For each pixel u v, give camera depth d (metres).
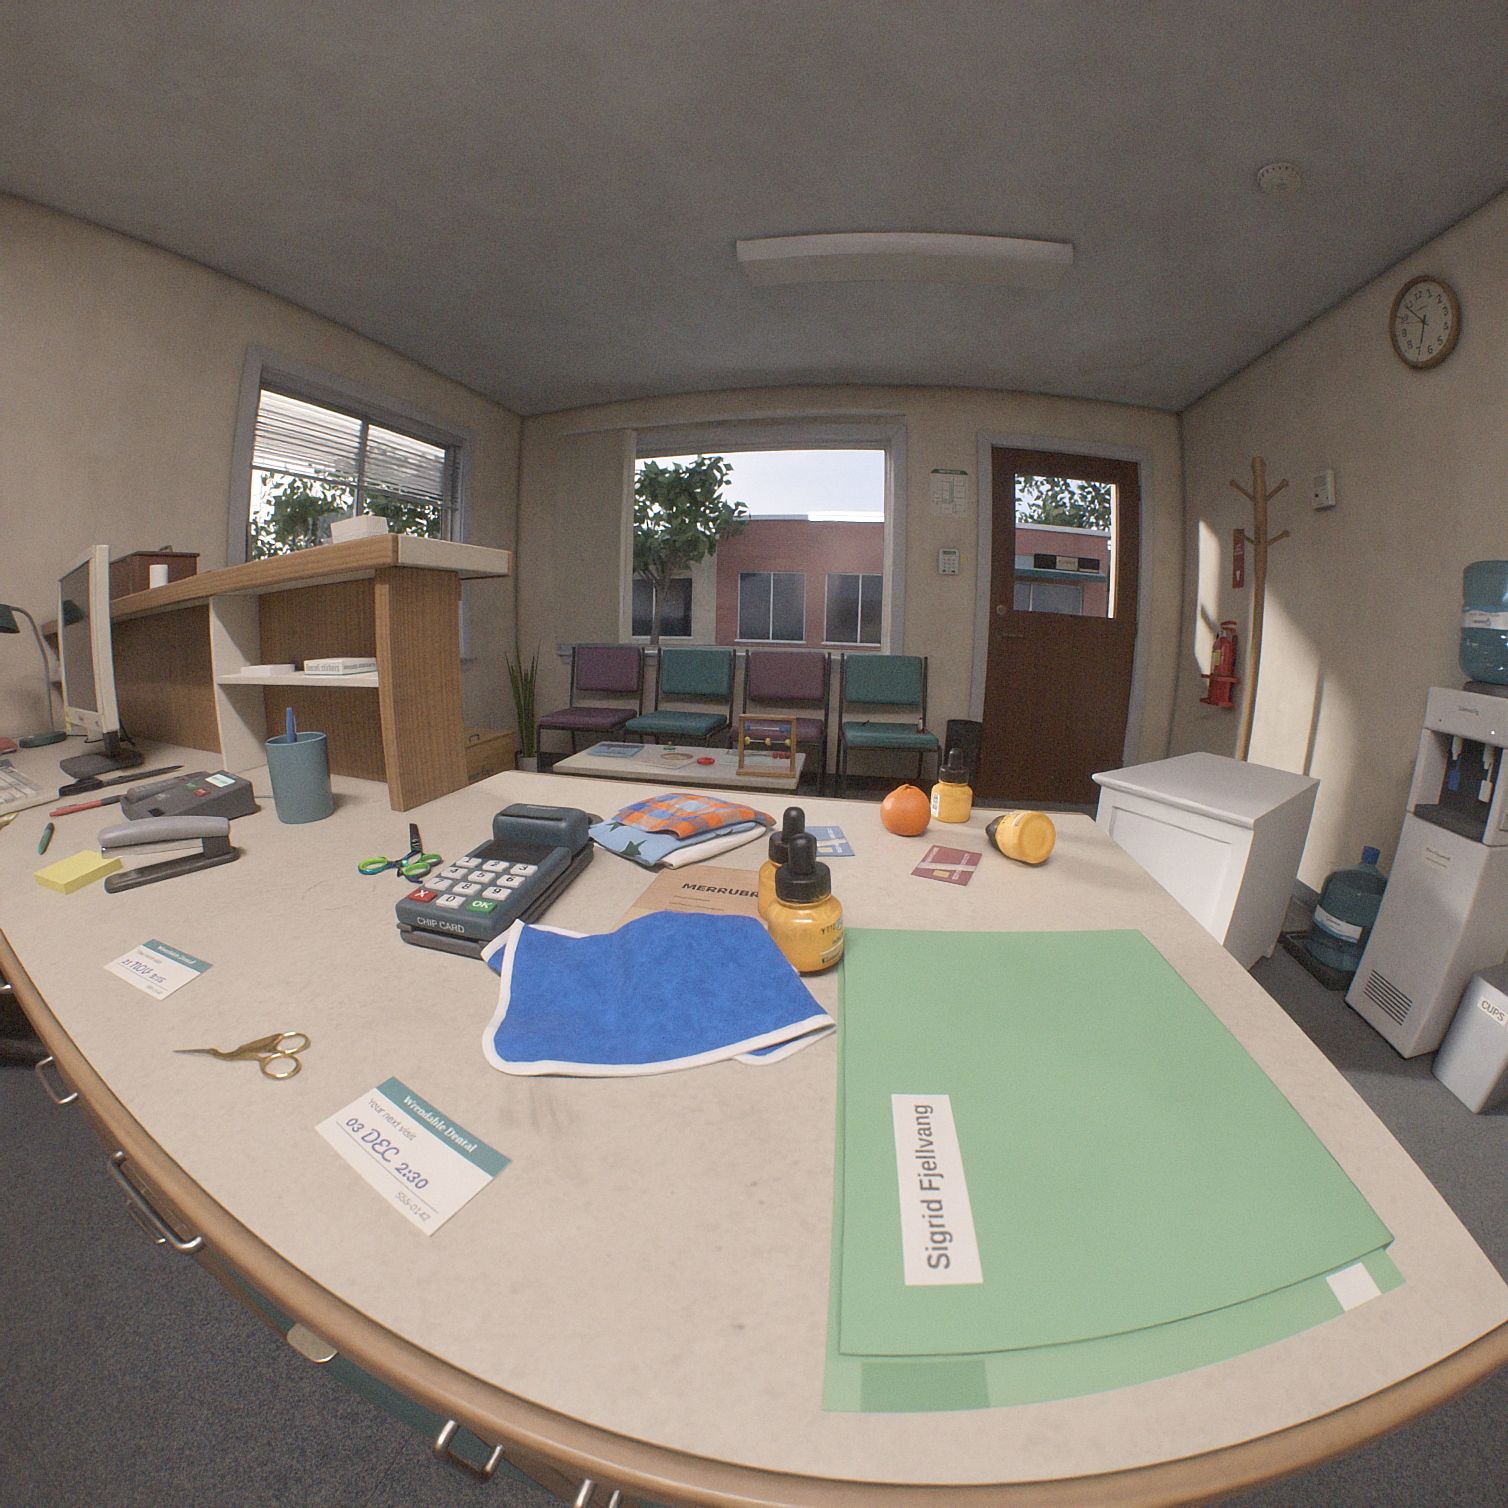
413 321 1.944
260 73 0.496
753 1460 0.081
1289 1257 0.101
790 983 0.311
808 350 2.537
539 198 1.306
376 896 0.411
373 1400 0.266
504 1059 0.249
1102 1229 0.144
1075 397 2.676
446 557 0.637
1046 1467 0.066
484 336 2.208
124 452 1.068
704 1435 0.089
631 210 1.428
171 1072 0.177
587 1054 0.261
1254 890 1.056
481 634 3.274
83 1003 0.191
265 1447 0.201
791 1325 0.129
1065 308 1.816
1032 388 2.674
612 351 2.526
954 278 1.673
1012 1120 0.209
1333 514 1.449
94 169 0.456
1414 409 0.930
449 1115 0.211
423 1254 0.138
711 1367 0.113
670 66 0.825
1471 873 0.676
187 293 1.084
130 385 1.011
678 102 0.955
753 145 1.135
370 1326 0.103
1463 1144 0.450
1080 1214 0.153
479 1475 0.150
